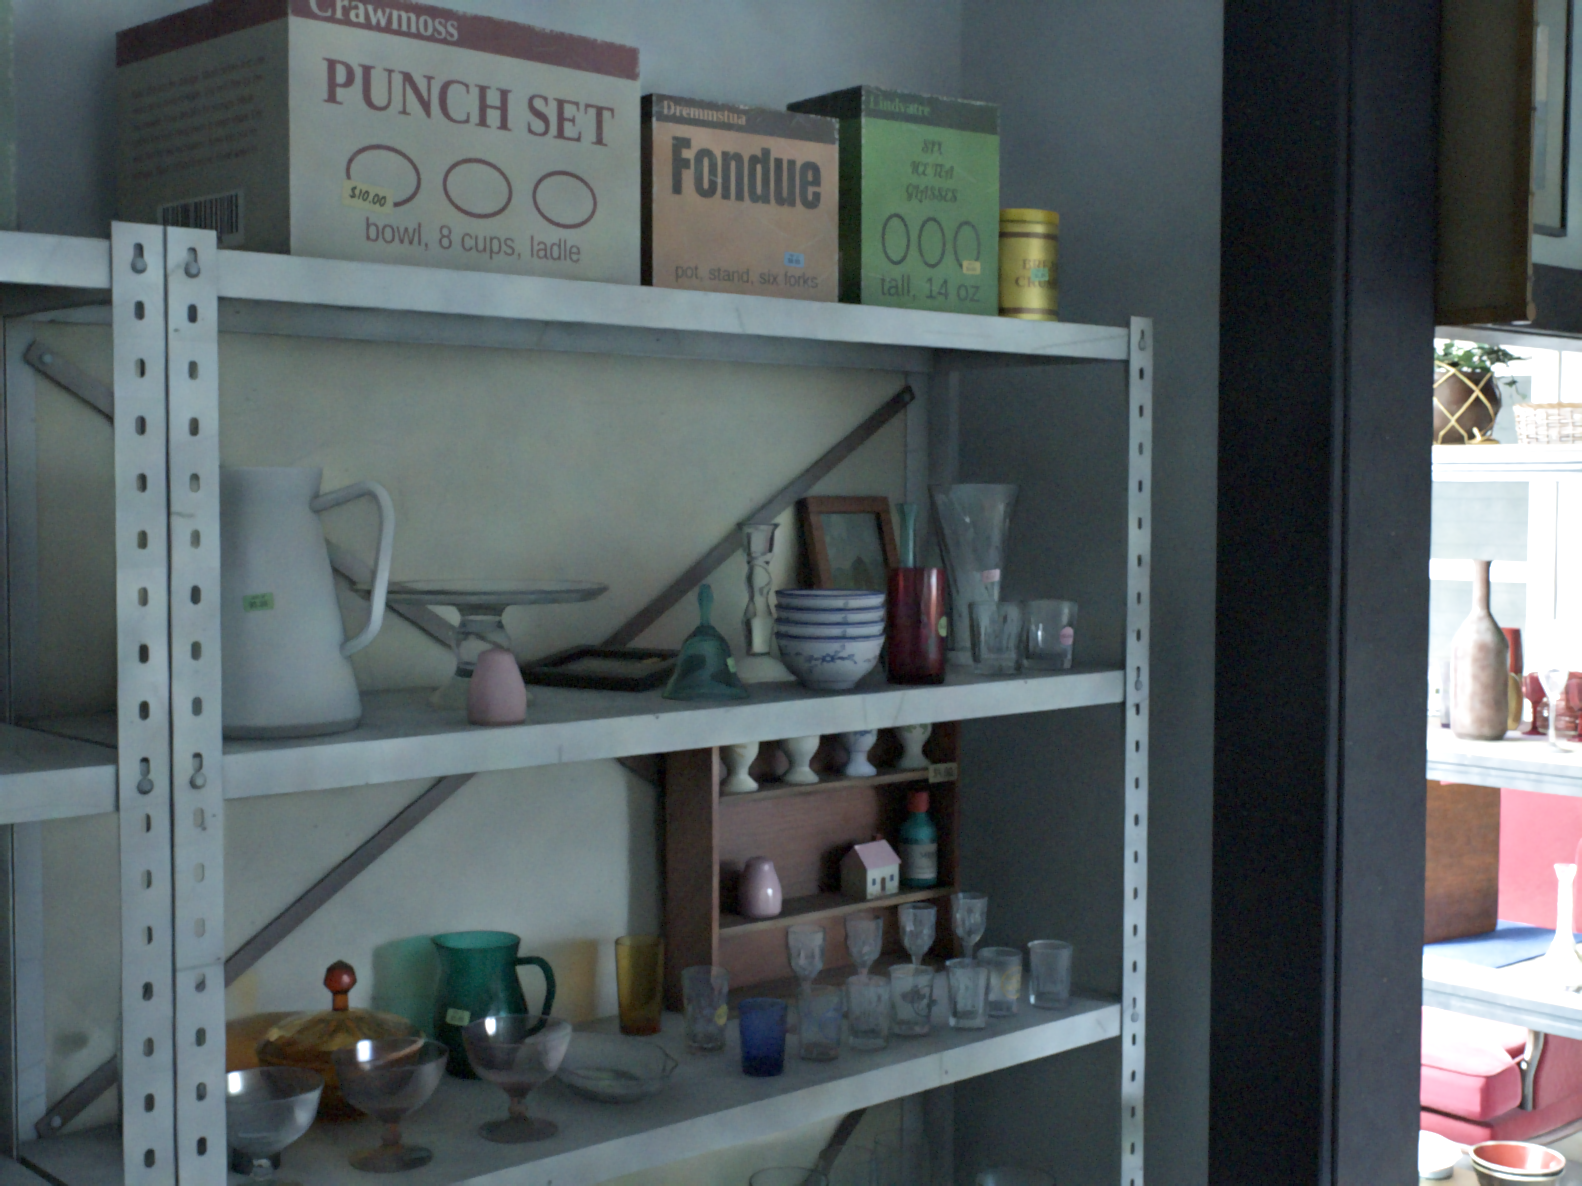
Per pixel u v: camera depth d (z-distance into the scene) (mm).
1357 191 1993
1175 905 2177
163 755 1380
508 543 1949
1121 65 2196
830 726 1807
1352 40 1983
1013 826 2346
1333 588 2002
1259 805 2069
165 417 1372
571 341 1973
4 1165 1593
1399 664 2078
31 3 1638
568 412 1991
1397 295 2049
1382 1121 2090
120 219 1627
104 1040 1695
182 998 1396
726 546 2127
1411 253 2064
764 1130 1772
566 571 1996
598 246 1650
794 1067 1868
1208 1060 2151
